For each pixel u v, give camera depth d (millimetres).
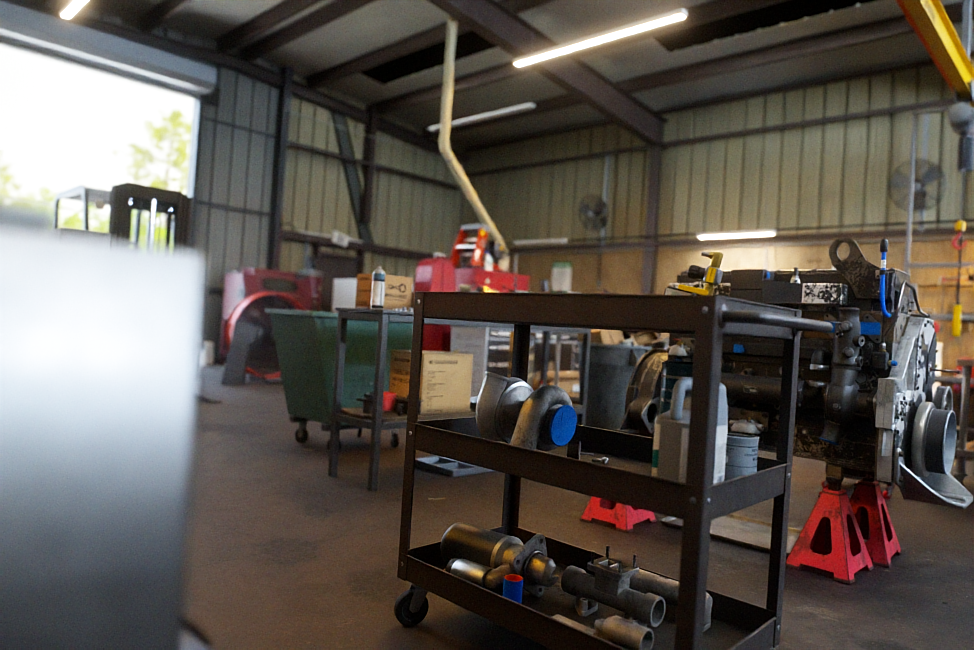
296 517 2891
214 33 10746
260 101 11697
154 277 439
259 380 8695
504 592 1730
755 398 2784
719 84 10604
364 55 11060
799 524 3285
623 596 1696
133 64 9635
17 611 390
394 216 13923
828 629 2065
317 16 9809
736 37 9138
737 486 1437
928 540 3124
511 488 2290
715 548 2825
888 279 2607
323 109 12612
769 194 10493
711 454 1332
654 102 11587
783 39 9034
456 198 15155
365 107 13288
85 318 411
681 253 11270
